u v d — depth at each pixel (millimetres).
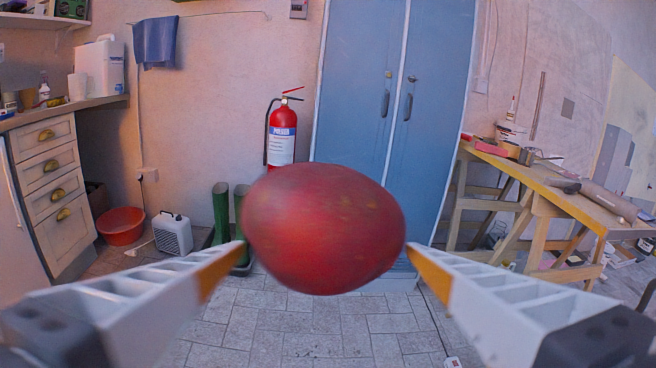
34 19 663
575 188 561
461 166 1199
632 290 1160
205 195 1631
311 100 1431
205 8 1190
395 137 1007
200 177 1583
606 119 1416
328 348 985
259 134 1495
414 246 122
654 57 1132
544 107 1417
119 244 1344
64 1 819
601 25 1123
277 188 111
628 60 1203
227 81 1368
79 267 1052
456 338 1035
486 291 60
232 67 1339
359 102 953
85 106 958
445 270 84
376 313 1188
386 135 1003
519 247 870
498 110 1452
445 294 80
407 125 989
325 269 105
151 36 1071
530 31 1215
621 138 1316
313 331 1063
